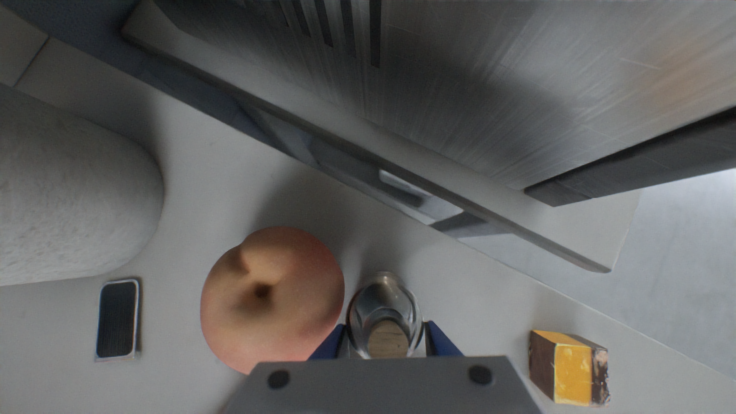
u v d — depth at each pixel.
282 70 0.258
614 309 1.057
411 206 0.834
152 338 0.214
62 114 0.173
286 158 0.230
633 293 1.062
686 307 1.049
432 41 0.140
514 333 0.206
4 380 0.213
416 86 0.181
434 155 0.277
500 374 0.077
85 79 0.245
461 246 0.216
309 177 0.227
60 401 0.210
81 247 0.175
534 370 0.196
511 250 1.098
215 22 0.234
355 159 0.858
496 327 0.207
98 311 0.214
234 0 0.190
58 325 0.218
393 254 0.217
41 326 0.218
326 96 0.264
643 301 1.057
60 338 0.216
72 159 0.160
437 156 0.277
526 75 0.131
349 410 0.069
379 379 0.078
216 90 0.484
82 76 0.246
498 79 0.142
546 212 0.266
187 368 0.210
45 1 0.253
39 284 0.222
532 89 0.137
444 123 0.207
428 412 0.066
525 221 0.266
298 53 0.215
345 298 0.213
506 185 0.256
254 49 0.245
